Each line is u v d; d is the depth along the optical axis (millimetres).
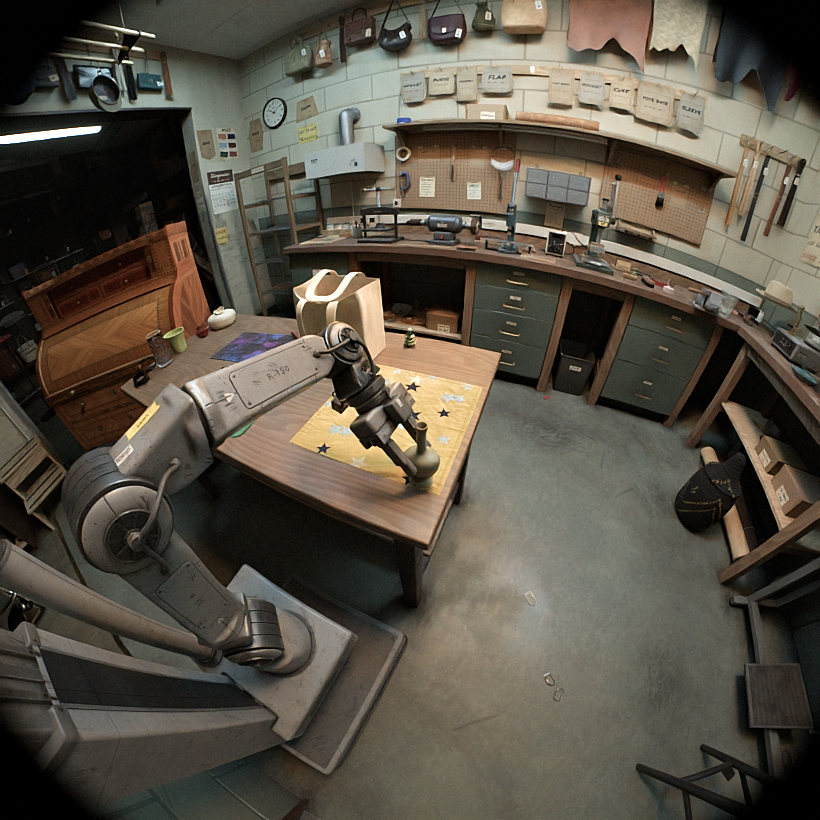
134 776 108
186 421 219
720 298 1023
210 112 1437
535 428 1728
